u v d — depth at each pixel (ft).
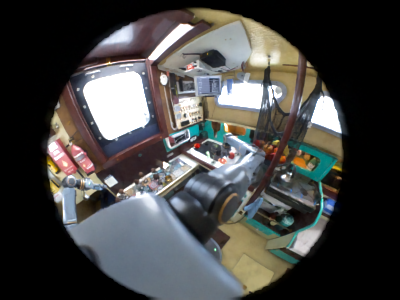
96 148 1.540
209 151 3.465
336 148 0.920
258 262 1.936
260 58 1.086
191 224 0.358
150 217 0.278
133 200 0.336
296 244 1.172
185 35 0.771
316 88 0.622
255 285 1.257
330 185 1.248
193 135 3.890
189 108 3.132
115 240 0.192
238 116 2.848
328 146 1.100
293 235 1.405
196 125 3.788
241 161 0.926
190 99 3.007
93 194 3.256
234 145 1.793
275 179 2.121
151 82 1.932
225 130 3.788
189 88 2.717
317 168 1.445
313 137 1.379
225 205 0.436
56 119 0.686
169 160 3.433
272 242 2.143
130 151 2.229
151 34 0.818
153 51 1.293
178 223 0.283
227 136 2.059
